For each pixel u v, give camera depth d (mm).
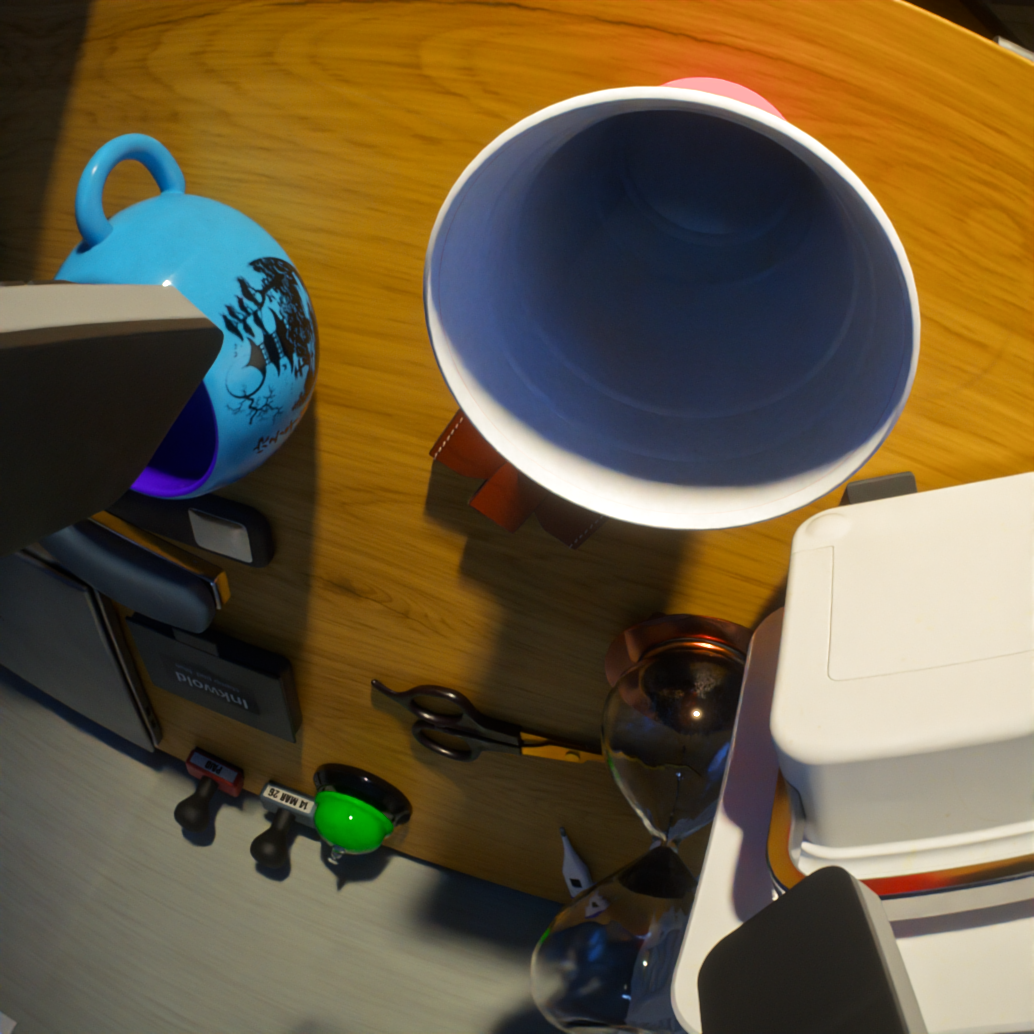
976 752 153
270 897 566
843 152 178
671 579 305
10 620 493
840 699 180
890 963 59
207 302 205
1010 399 209
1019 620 170
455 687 400
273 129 216
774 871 165
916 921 159
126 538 332
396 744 463
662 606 317
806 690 188
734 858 206
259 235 223
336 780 501
